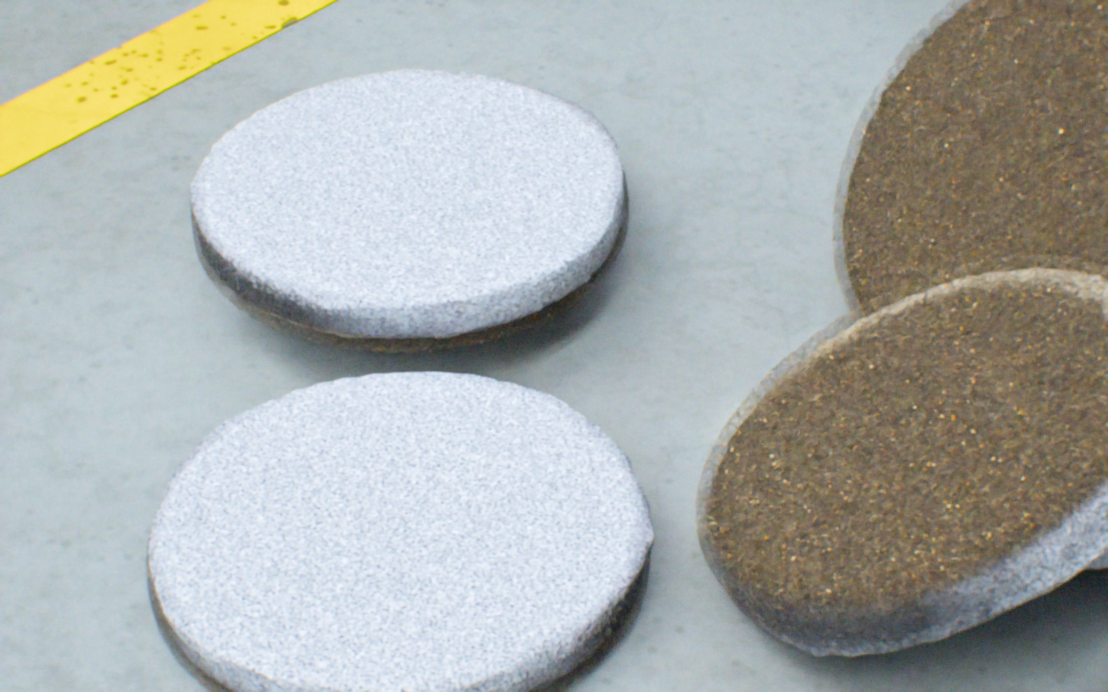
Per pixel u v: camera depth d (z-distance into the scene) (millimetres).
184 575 732
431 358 848
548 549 736
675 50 1013
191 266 895
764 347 850
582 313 868
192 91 994
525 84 993
